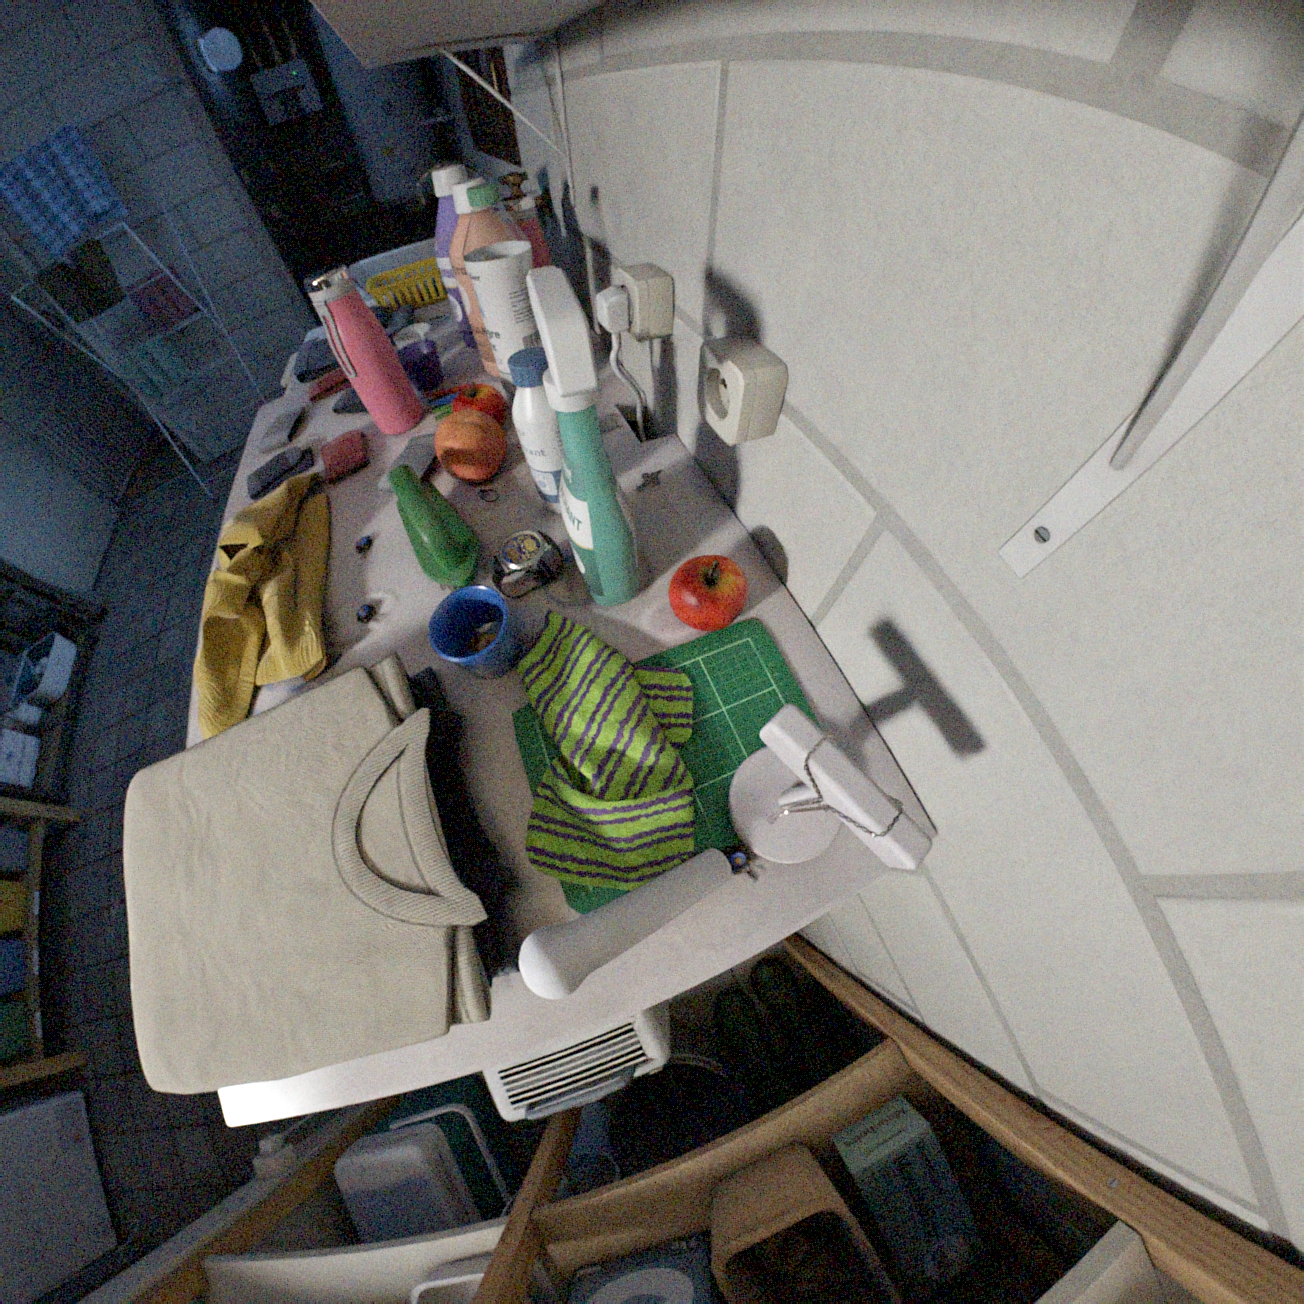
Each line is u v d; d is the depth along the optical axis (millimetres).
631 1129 638
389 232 2127
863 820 179
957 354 151
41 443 1227
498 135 684
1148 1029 131
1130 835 140
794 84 136
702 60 168
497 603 332
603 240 438
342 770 240
